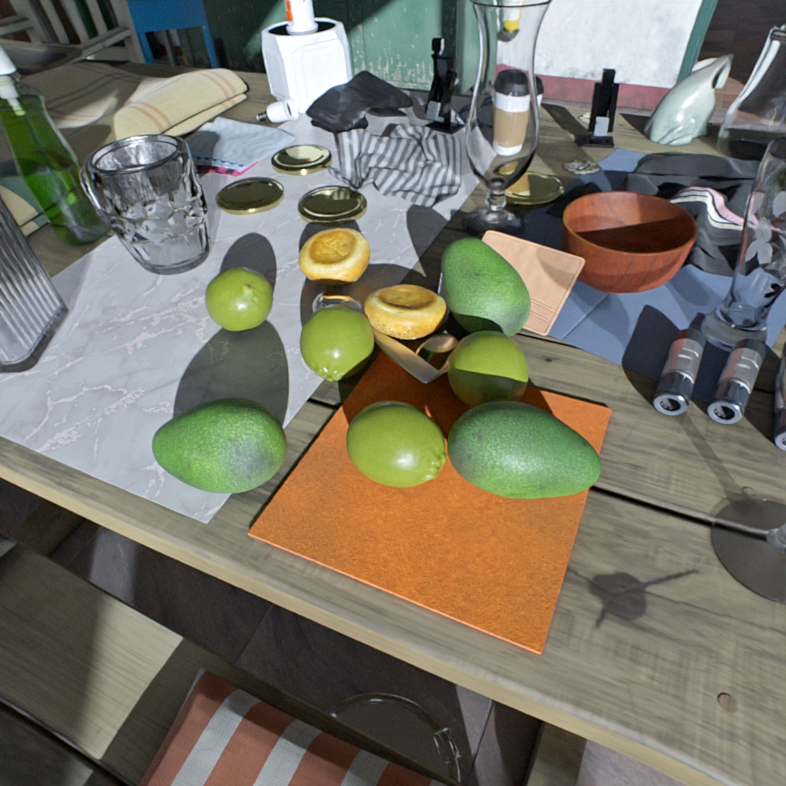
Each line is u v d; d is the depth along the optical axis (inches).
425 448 14.62
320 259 22.27
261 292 19.73
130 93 36.49
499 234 21.60
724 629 13.03
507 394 16.59
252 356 20.31
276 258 24.78
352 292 22.83
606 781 35.30
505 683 12.48
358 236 22.81
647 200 22.27
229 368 19.90
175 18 92.02
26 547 29.14
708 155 28.27
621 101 113.41
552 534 14.79
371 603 13.83
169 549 15.79
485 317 18.84
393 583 14.01
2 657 25.23
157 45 141.55
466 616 13.38
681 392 17.05
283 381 19.34
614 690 12.23
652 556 14.41
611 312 21.29
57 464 17.22
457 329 21.00
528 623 13.21
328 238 22.95
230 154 30.80
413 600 13.70
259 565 14.64
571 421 17.46
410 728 29.38
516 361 16.69
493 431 13.93
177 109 33.36
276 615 43.72
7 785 22.19
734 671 12.38
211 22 115.81
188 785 19.51
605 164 29.95
